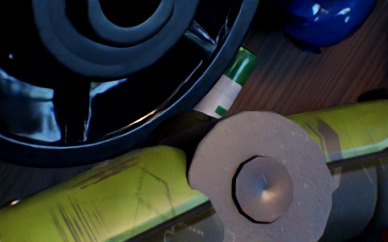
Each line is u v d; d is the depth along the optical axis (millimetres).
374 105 107
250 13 299
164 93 296
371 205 104
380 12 384
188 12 269
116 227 91
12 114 270
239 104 362
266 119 99
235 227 96
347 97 394
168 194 93
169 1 257
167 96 297
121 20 257
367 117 106
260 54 357
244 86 359
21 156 273
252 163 97
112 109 290
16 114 271
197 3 269
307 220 99
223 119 97
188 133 103
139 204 92
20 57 268
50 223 89
